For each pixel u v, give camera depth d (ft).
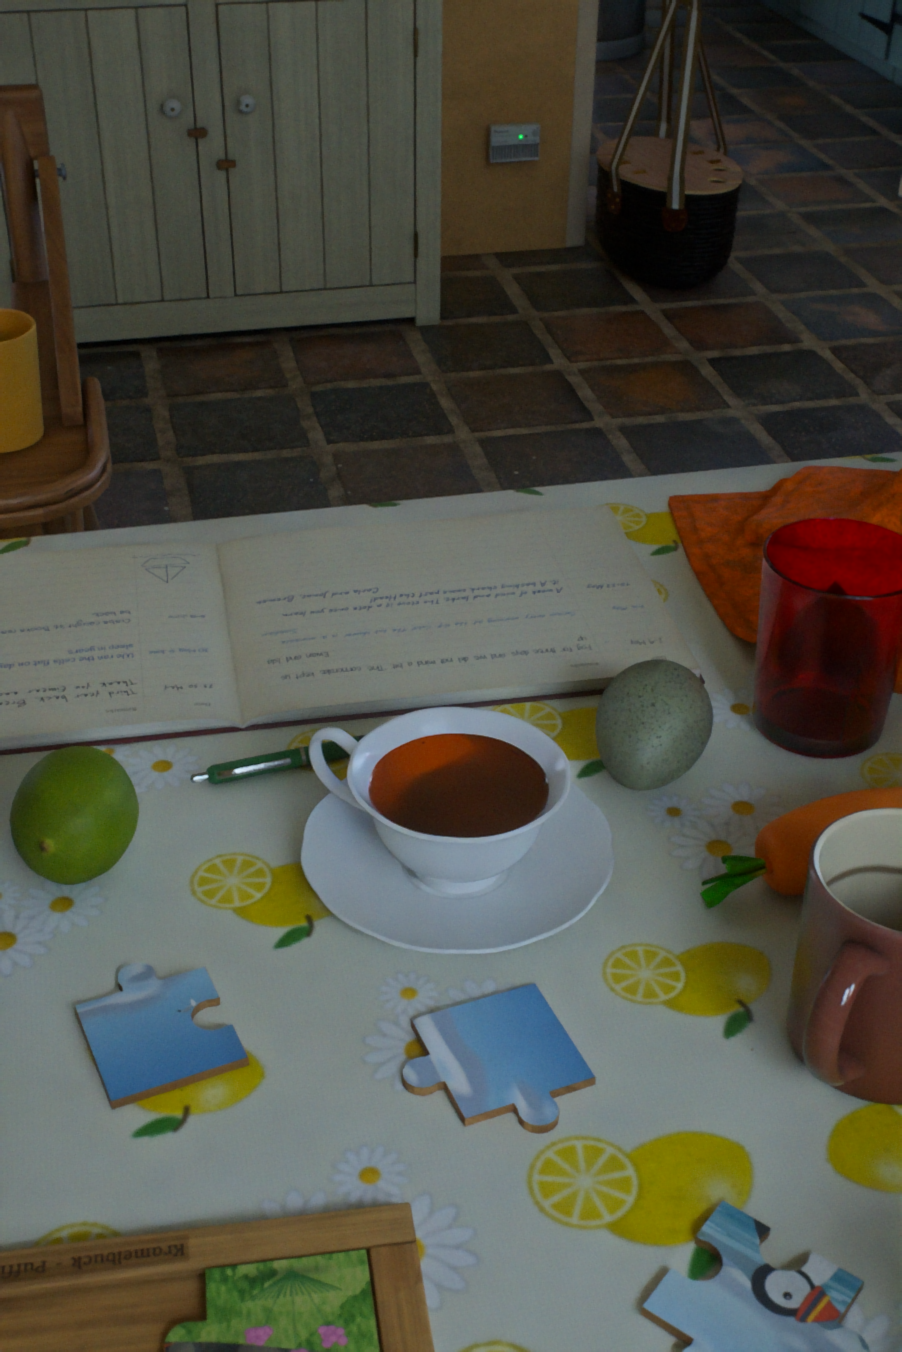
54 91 9.596
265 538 3.429
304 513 3.584
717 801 2.766
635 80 16.120
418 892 2.533
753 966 2.443
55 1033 2.319
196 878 2.593
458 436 9.570
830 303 11.317
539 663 3.049
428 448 9.422
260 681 3.003
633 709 2.692
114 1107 2.205
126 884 2.580
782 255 12.089
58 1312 1.937
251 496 8.922
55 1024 2.333
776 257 12.054
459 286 11.517
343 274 10.600
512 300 11.329
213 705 2.938
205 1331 1.899
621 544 3.419
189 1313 1.937
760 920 2.526
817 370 10.380
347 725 2.936
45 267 4.945
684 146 10.751
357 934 2.492
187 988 2.371
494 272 11.769
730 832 2.699
